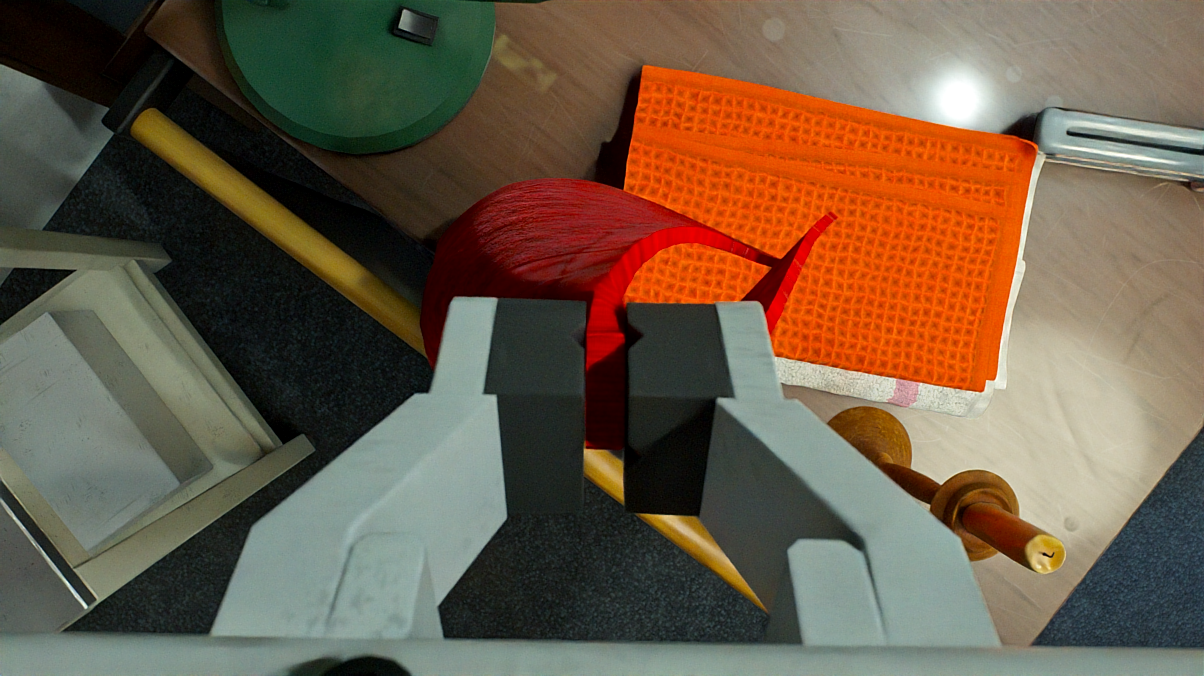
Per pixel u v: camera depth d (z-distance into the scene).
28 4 0.912
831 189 0.474
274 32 0.451
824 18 0.489
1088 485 0.518
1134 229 0.508
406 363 1.243
